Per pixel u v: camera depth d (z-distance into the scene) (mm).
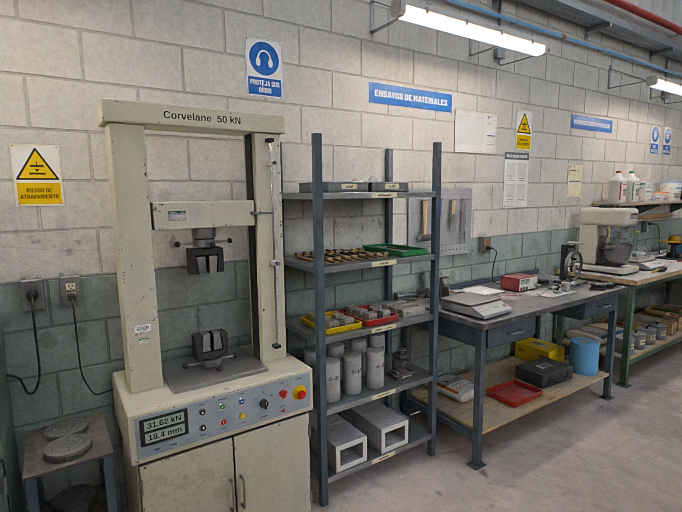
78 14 1775
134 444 1603
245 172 2030
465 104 3042
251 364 1992
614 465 2500
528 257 3655
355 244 2662
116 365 2002
